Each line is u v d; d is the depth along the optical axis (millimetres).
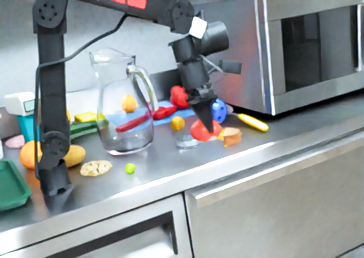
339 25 1354
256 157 994
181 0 854
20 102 1153
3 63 1390
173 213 926
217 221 991
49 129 872
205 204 926
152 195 889
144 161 1014
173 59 1660
